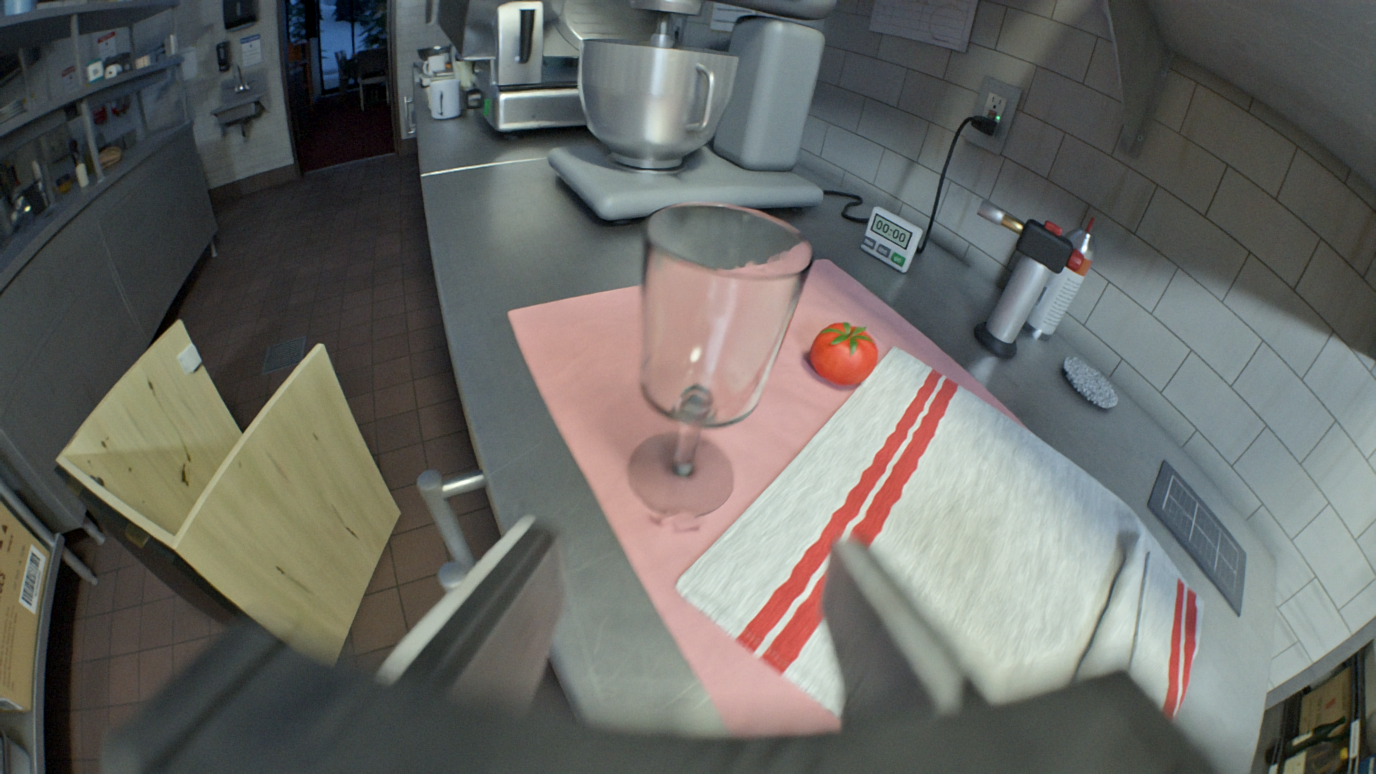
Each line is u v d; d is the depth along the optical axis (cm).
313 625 76.7
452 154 76.1
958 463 35.0
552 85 80.0
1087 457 39.0
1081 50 41.3
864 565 8.0
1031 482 34.5
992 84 55.2
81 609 55.2
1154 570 27.9
